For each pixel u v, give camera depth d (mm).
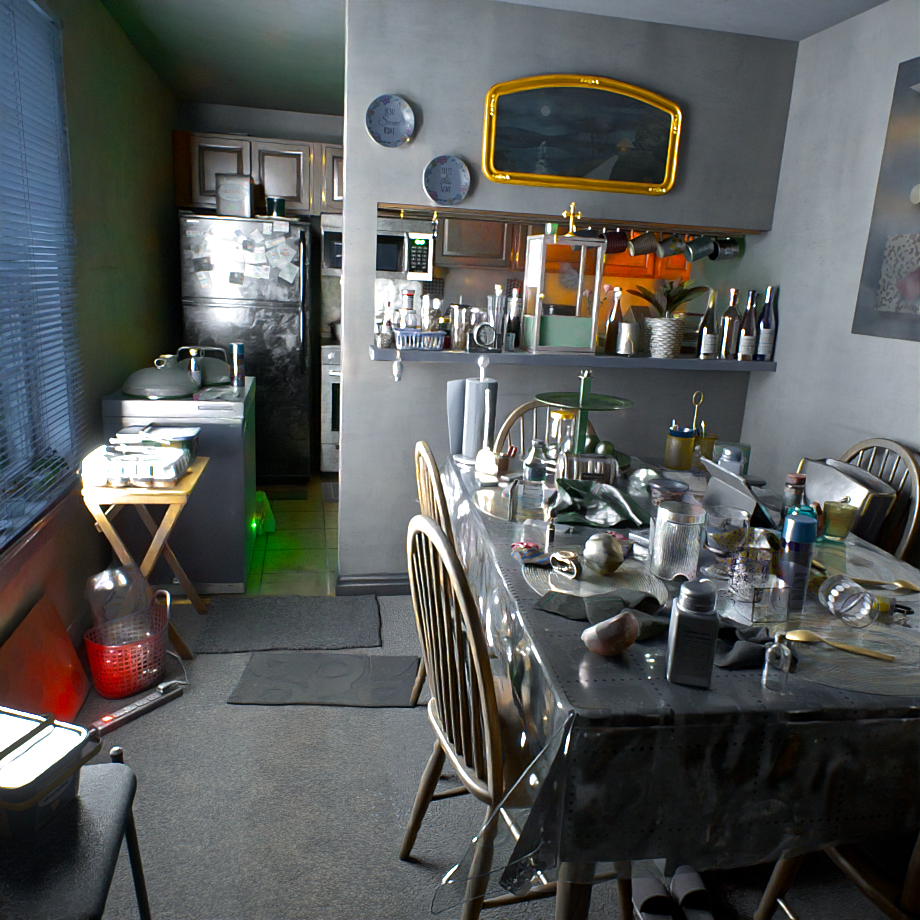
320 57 3707
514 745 1577
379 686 2581
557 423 3284
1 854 1210
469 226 5174
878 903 1239
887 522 2458
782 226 3184
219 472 3092
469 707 1496
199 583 3192
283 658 2722
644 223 3142
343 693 2524
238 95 4661
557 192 3034
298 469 4755
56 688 2242
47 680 2203
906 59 2528
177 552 3140
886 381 2611
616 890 1779
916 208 2442
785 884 1541
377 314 5513
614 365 3067
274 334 4519
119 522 3061
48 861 1198
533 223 3333
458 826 1957
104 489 2466
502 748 1424
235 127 5021
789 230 3137
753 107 3108
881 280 2590
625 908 1606
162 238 4393
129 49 3561
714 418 3433
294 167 4858
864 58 2719
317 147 4873
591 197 3066
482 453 2540
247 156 4785
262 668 2648
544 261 2912
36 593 2351
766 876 1847
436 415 3165
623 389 3307
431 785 1760
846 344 2804
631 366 3083
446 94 2857
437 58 2819
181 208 5058
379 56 2778
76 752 1294
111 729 2266
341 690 2544
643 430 3376
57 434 2670
